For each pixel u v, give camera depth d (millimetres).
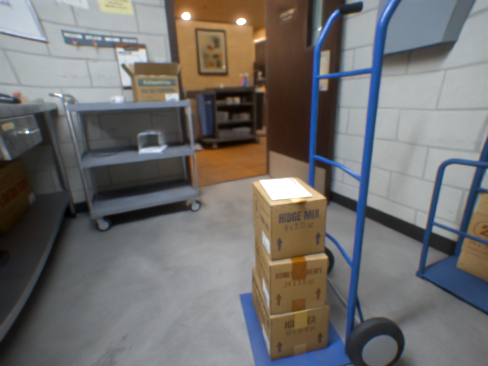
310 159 1096
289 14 2235
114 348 1038
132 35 2085
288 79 2391
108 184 2283
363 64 1812
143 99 1869
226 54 4800
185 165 2467
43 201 1852
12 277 1097
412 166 1626
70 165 2120
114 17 2008
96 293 1323
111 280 1410
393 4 629
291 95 2385
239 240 1739
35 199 1895
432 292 1266
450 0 1291
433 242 1589
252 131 4991
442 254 1542
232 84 5020
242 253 1598
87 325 1147
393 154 1723
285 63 2396
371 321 875
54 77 1941
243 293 1284
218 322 1128
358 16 1791
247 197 2449
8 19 1802
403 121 1629
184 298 1267
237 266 1482
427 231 1278
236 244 1694
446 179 1474
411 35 1420
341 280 1350
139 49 2103
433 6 1338
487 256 1302
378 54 658
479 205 1313
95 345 1058
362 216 792
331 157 2086
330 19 946
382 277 1363
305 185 963
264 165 3516
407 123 1609
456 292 1234
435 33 1334
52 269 1527
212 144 5126
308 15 2052
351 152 2024
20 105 1212
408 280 1339
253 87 4644
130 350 1025
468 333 1095
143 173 2389
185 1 5470
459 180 1424
